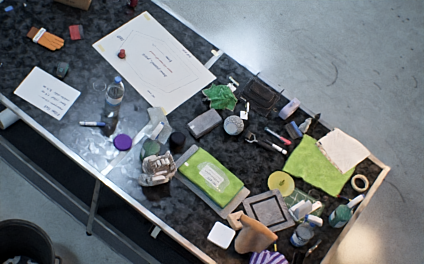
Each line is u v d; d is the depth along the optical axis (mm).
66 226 4403
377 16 5867
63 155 4278
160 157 3691
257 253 3688
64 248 4332
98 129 3849
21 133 4282
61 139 3770
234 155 3963
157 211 3700
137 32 4210
